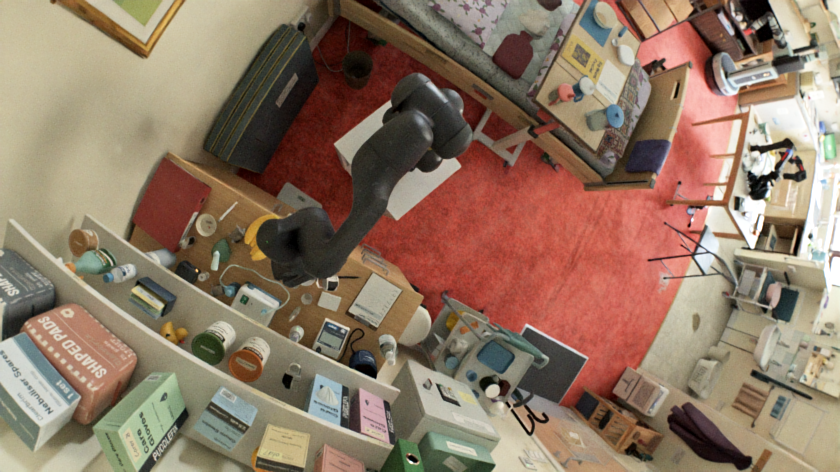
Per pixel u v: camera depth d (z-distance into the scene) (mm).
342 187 2059
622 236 2536
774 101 2236
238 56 1201
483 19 1399
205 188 1083
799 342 2085
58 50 411
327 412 760
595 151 1320
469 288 2310
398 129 580
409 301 1338
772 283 2516
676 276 2578
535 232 2358
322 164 2017
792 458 1044
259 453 509
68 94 508
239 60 1228
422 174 1353
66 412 323
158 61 774
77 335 421
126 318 521
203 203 1130
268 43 1310
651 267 2659
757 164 1879
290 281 859
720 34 2269
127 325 522
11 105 354
